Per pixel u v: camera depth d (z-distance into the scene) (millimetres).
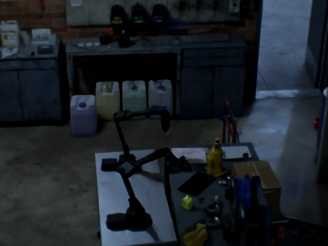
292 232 4510
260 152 6314
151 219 3975
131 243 3776
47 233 5143
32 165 6087
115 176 4439
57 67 6471
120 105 7266
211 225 3816
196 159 4541
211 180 4280
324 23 7281
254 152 4639
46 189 5717
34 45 6615
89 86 7171
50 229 5191
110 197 4207
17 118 6691
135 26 6783
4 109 6626
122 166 3735
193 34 6978
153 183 4359
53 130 6723
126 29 6880
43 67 6436
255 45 7096
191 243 3643
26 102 6610
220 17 6862
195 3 6760
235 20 6894
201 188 4191
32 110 6661
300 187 5752
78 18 6724
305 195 5637
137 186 4326
